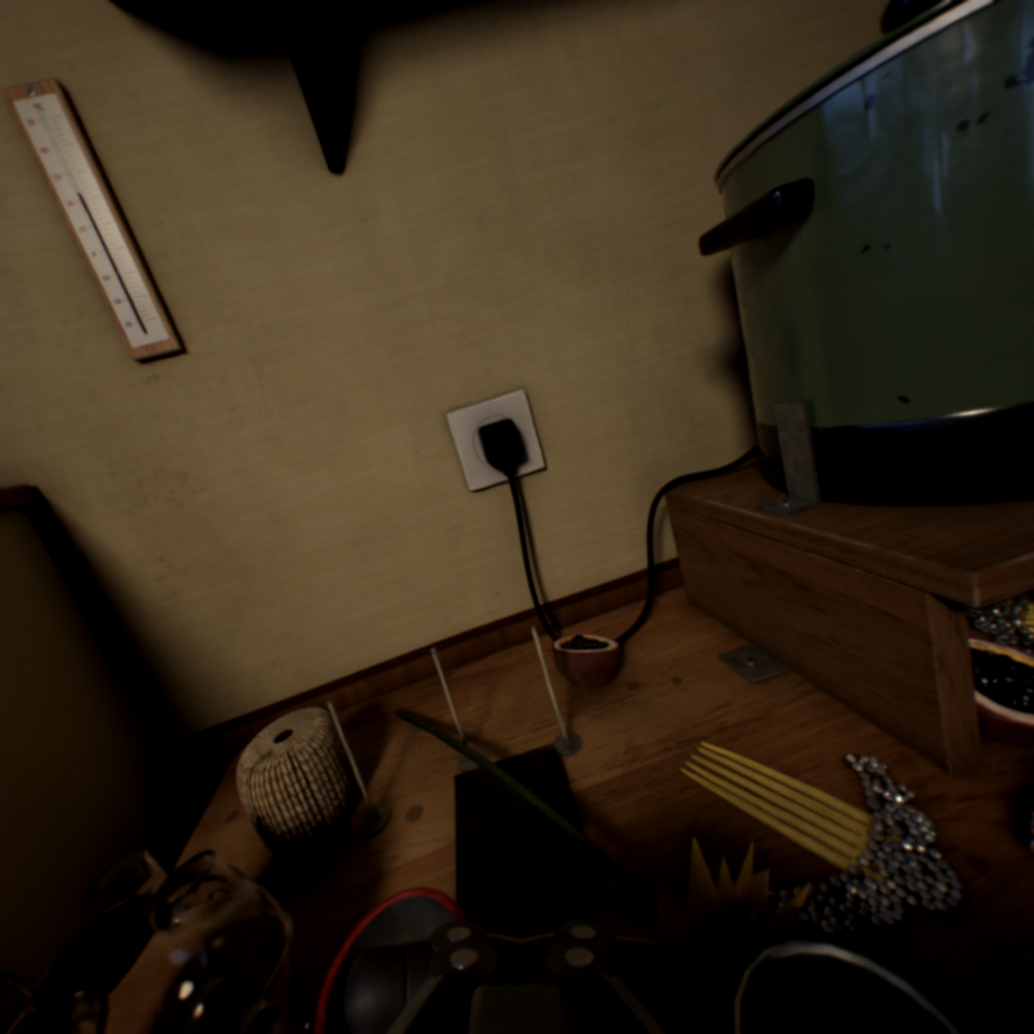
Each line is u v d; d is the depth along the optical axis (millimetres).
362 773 383
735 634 408
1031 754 253
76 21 362
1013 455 244
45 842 338
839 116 243
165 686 459
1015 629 328
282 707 480
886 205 241
